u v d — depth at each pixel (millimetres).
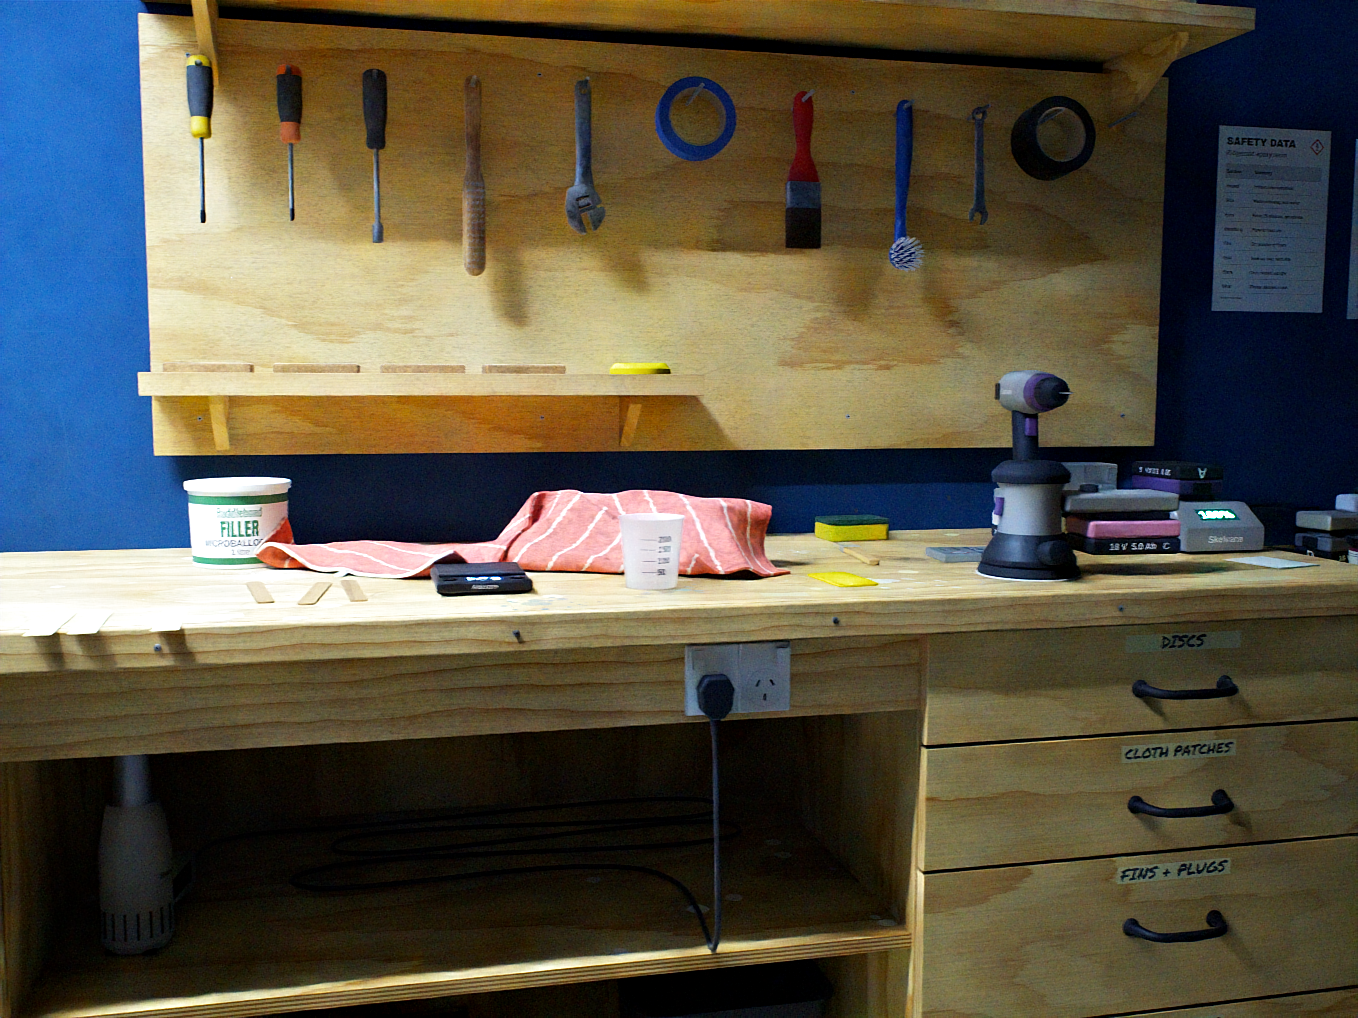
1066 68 2084
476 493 1935
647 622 1371
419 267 1855
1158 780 1545
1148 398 2139
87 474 1810
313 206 1815
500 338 1891
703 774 2045
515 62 1858
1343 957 1630
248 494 1634
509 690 1375
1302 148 2192
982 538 1988
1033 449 1941
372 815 1919
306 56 1794
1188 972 1580
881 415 2036
